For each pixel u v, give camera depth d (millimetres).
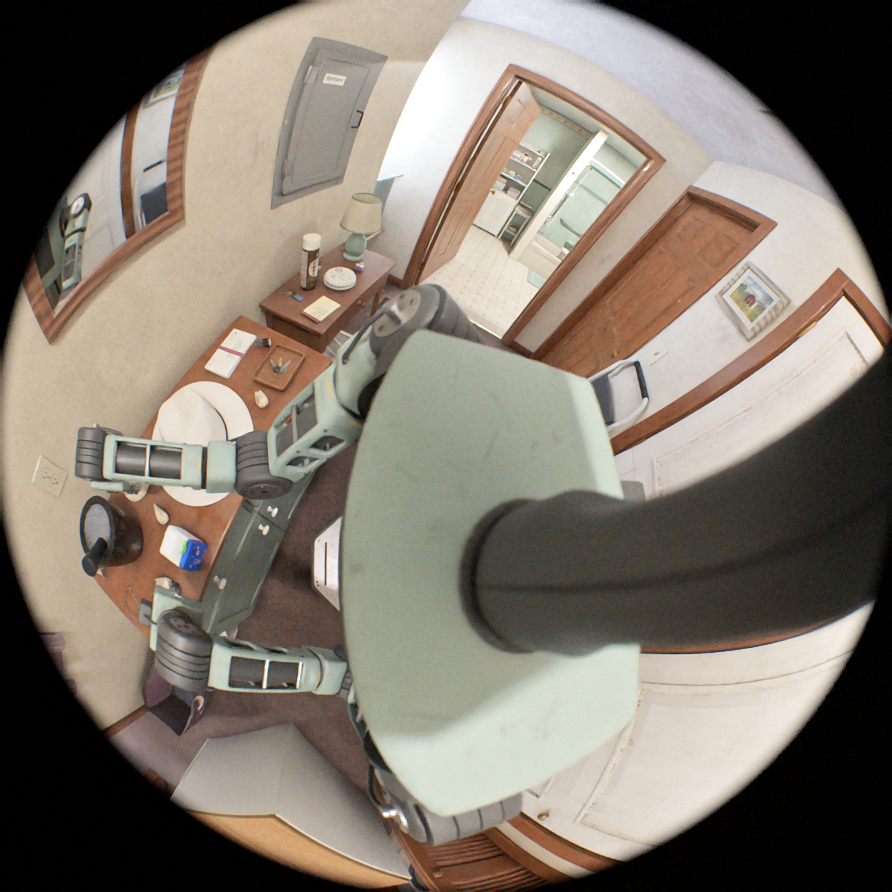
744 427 488
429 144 1183
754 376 476
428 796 52
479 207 2250
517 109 997
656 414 849
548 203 2698
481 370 170
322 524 1290
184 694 491
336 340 1452
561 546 72
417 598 101
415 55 318
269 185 464
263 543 852
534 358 2448
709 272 760
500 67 579
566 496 96
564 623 63
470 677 92
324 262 968
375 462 120
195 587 386
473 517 127
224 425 559
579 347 1826
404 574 104
